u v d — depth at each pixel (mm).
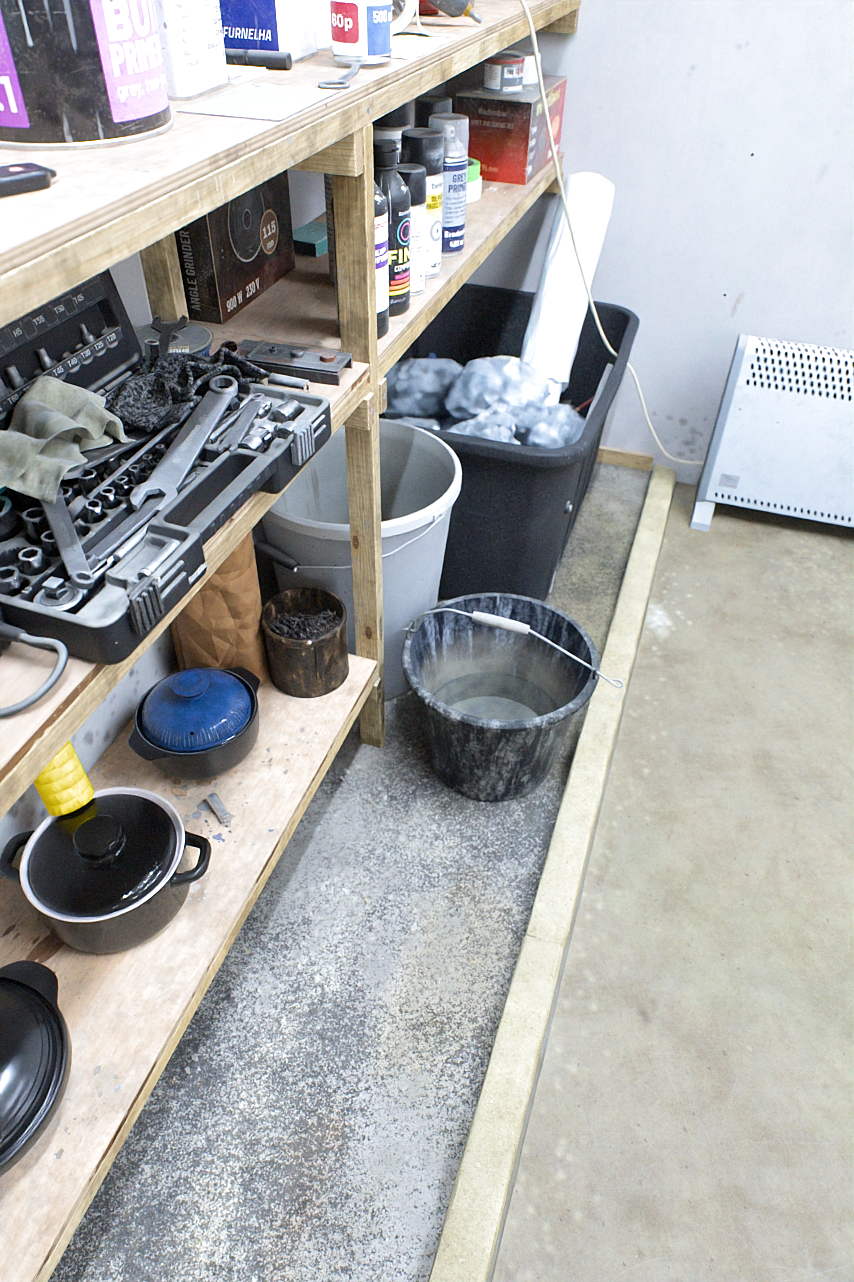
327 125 859
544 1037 1257
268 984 1289
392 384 1873
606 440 2410
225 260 1178
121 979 1053
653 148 1924
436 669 1601
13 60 644
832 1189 1124
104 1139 921
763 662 1873
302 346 1159
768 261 1994
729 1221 1095
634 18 1787
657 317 2154
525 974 1272
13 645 710
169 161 668
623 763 1654
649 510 2223
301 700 1409
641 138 1919
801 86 1770
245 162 734
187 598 812
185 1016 1037
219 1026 1241
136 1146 1123
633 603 1939
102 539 784
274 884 1415
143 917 1040
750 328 2100
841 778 1637
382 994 1281
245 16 964
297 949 1331
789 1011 1299
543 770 1517
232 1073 1193
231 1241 1048
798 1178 1133
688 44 1785
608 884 1456
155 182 628
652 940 1381
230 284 1204
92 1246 1042
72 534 749
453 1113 1161
